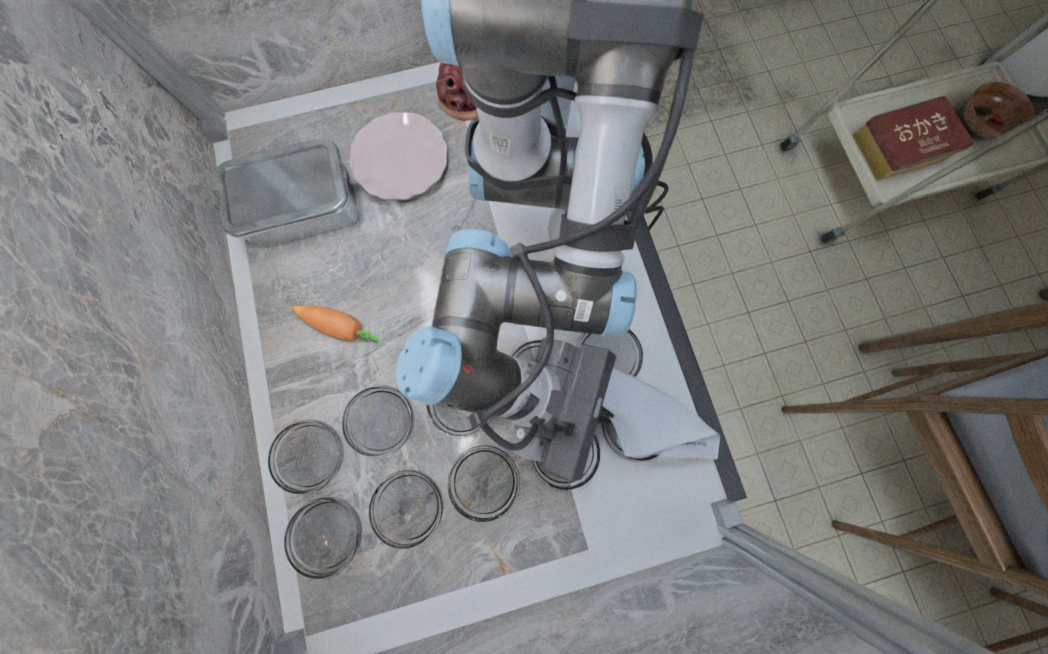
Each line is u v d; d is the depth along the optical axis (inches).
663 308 25.35
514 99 12.73
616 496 23.04
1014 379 34.04
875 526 48.42
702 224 56.11
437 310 13.62
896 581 47.24
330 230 25.70
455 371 12.19
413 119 26.96
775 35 62.33
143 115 21.76
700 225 56.08
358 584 22.05
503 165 17.33
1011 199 56.90
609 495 23.05
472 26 10.13
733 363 52.28
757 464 49.82
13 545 11.87
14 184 14.54
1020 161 48.85
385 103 28.02
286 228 24.21
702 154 58.26
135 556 15.18
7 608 11.39
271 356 24.52
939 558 37.00
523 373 14.58
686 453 21.85
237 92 26.83
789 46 61.93
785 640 14.19
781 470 49.68
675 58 11.26
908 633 11.56
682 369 24.59
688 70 10.23
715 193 57.04
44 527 12.71
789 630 14.61
